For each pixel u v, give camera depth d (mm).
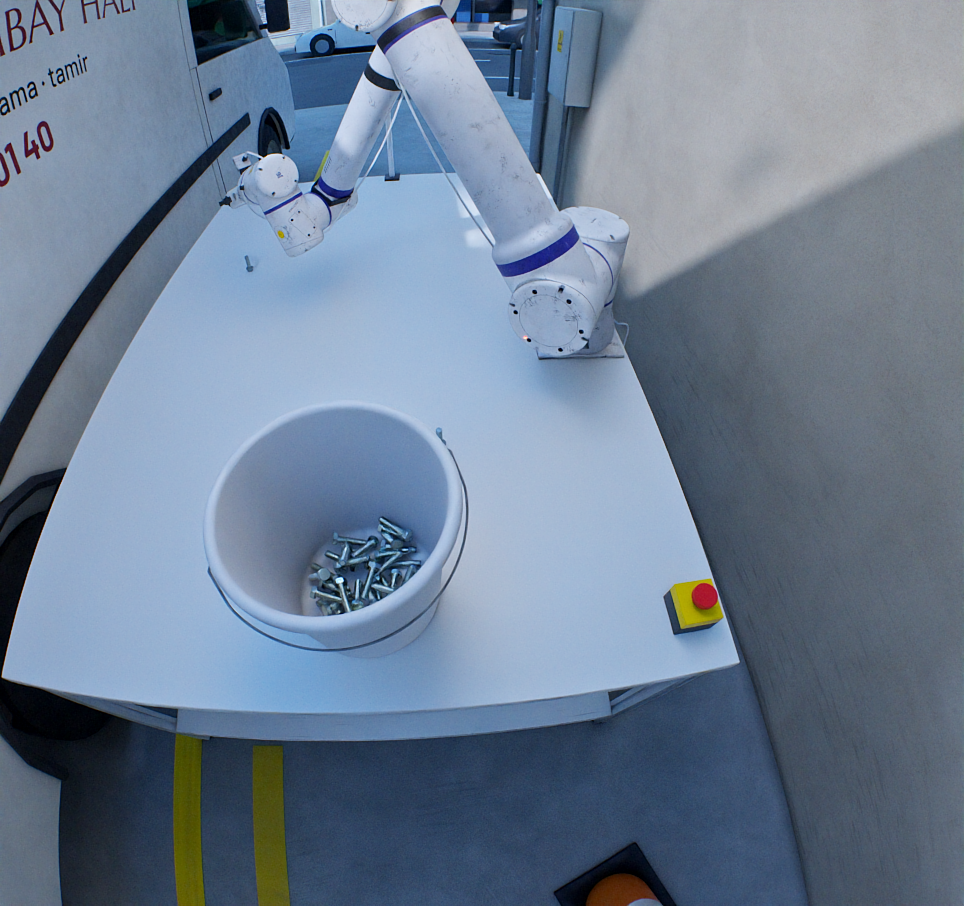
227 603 472
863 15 607
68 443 1096
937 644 714
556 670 662
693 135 1436
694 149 1452
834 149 862
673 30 1361
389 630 546
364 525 780
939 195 620
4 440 826
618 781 1223
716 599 653
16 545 874
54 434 1035
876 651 890
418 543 769
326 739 1078
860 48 665
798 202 1033
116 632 637
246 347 1070
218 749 1203
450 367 1044
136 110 1285
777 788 1177
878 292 842
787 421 1220
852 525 990
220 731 1054
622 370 1065
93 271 1196
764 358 1293
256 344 1077
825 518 1087
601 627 705
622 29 1731
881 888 666
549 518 822
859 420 952
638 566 770
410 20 533
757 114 1092
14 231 812
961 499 678
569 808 1175
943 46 453
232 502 528
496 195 705
